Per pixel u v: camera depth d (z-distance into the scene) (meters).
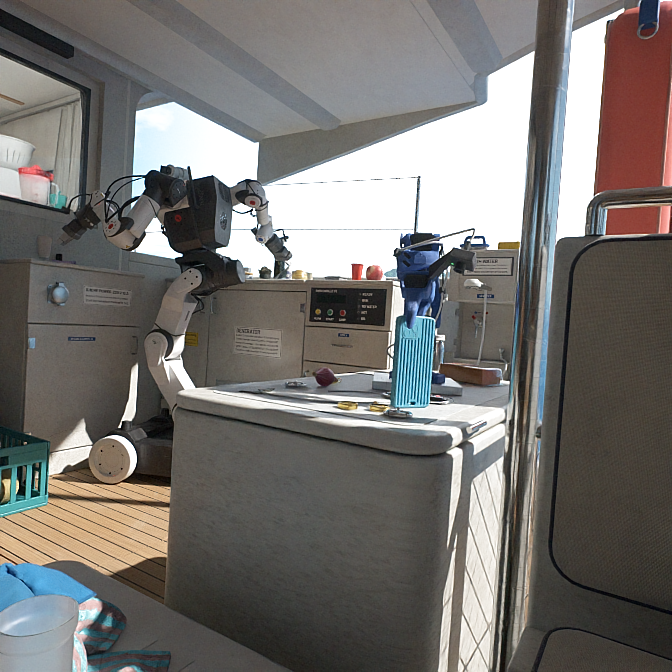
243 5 2.125
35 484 2.091
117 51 2.569
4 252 2.311
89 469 2.330
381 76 2.652
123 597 0.672
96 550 1.554
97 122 2.689
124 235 2.076
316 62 2.552
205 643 0.588
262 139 3.683
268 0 2.081
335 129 3.354
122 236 2.072
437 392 0.951
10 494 1.770
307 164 3.471
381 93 2.846
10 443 2.015
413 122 3.062
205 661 0.558
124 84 2.761
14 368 2.133
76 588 0.580
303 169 3.506
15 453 1.772
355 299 2.353
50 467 2.206
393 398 0.751
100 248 2.709
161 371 2.324
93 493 2.031
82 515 1.809
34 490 1.914
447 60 2.454
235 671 0.545
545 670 0.425
